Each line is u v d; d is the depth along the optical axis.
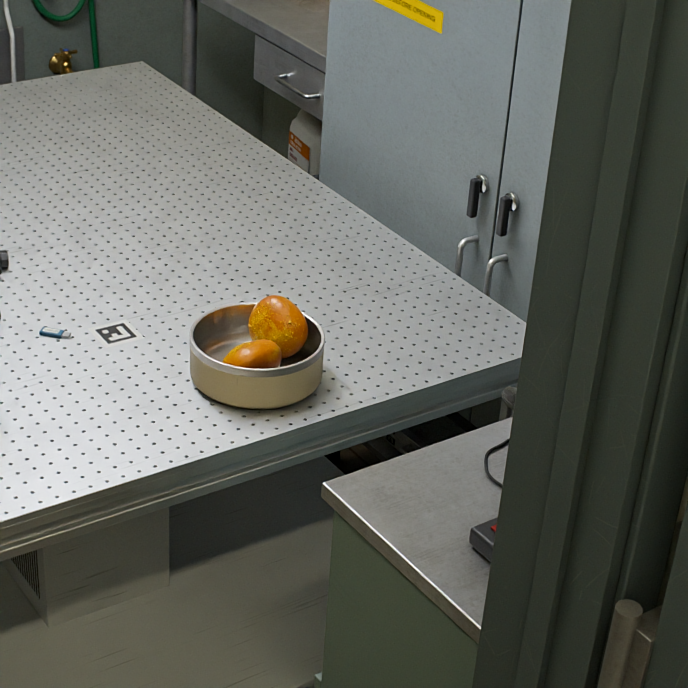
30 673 2.447
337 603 1.994
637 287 1.176
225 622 2.597
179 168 2.935
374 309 2.492
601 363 1.231
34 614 2.575
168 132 3.091
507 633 1.451
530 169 2.515
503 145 2.561
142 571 2.615
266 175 2.934
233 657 2.521
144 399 2.204
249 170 2.949
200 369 2.201
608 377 1.232
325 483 1.936
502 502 1.404
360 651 1.974
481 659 1.502
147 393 2.219
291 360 2.311
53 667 2.464
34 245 2.608
